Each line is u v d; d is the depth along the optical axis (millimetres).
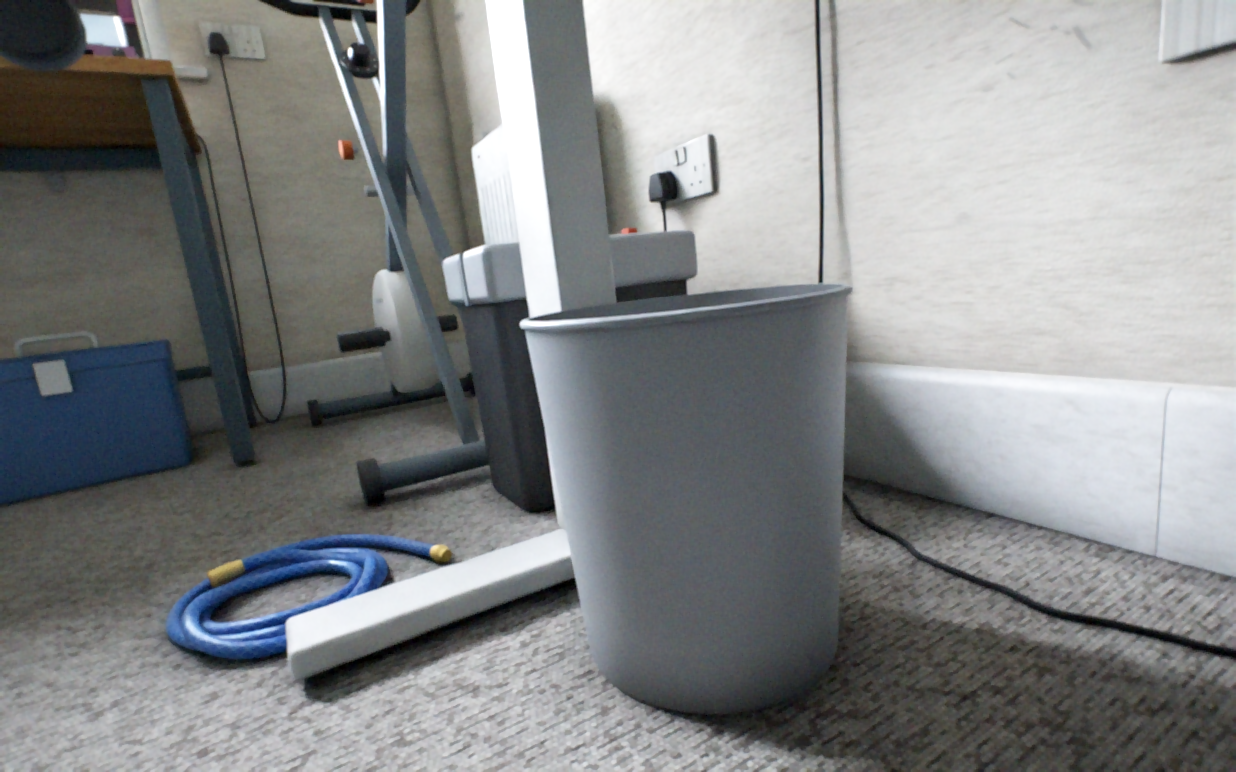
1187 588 476
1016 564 540
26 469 1174
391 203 1173
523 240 589
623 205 1164
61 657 572
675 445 352
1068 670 403
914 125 648
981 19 574
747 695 394
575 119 531
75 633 616
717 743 376
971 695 391
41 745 449
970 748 351
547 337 383
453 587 548
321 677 493
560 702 430
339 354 1866
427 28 1887
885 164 685
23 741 456
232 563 669
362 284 1877
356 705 453
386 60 1081
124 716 472
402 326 1330
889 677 416
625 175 1139
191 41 1604
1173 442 498
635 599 394
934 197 645
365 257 1872
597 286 560
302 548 752
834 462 394
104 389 1226
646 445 357
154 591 695
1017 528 605
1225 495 476
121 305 1593
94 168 1475
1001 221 592
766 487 361
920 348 691
